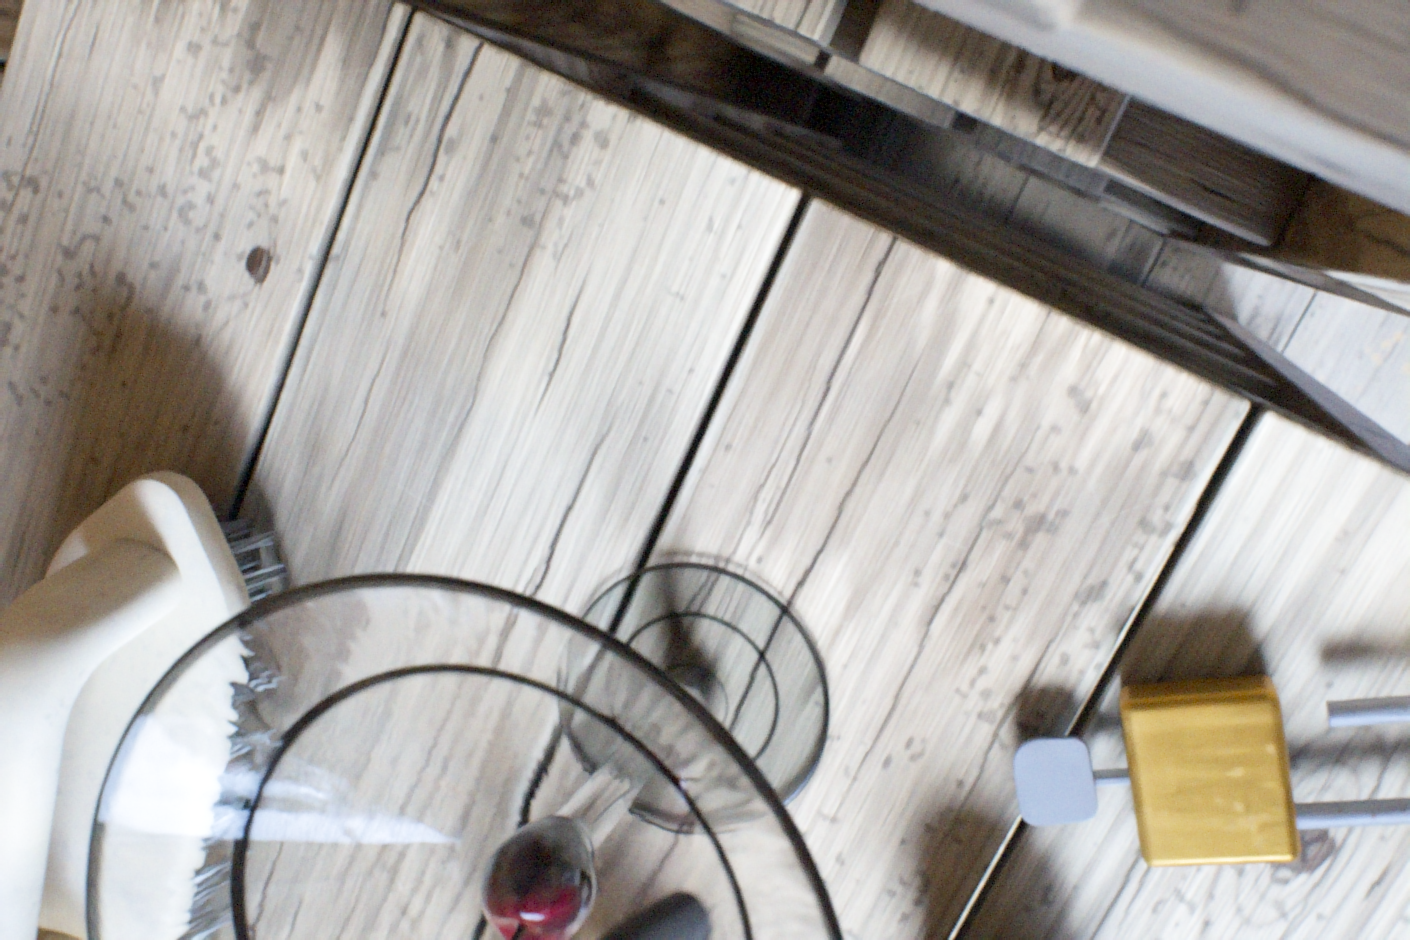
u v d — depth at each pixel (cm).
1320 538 29.6
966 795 32.8
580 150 33.2
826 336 32.1
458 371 35.1
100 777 35.8
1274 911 31.1
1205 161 41.3
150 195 36.9
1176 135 41.5
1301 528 29.7
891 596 32.6
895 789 33.3
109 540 34.5
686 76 111.8
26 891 31.7
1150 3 12.2
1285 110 12.1
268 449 37.1
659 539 34.2
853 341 32.0
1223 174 41.3
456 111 34.0
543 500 34.9
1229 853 29.7
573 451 34.5
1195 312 123.2
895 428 32.0
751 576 33.6
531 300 34.2
